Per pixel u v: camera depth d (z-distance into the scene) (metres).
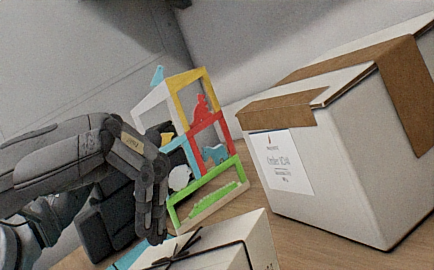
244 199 0.681
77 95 1.130
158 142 0.391
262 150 0.517
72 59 1.140
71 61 1.138
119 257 0.778
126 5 1.222
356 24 0.686
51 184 0.286
